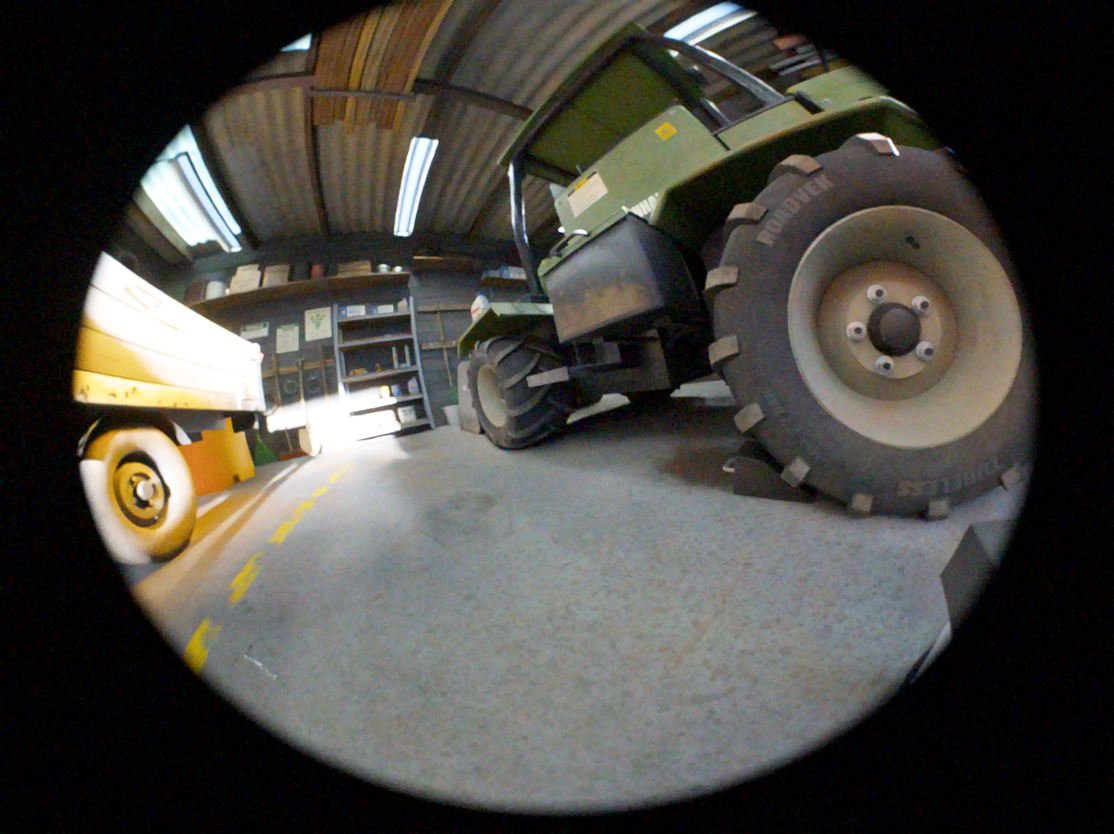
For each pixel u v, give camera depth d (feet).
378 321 7.799
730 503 1.081
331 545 1.054
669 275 1.310
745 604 0.440
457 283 10.192
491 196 7.560
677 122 0.926
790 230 0.533
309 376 6.427
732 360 0.931
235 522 1.034
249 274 3.909
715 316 0.987
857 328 0.562
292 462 4.835
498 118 3.698
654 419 3.776
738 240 0.723
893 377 0.476
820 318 0.758
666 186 0.959
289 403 5.878
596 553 0.982
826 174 0.285
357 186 4.678
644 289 1.241
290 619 0.346
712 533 0.893
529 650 0.453
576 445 3.160
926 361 0.321
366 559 0.961
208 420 1.424
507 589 0.788
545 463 2.620
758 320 0.783
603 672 0.339
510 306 2.799
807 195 0.398
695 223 1.312
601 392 3.329
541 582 0.822
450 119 3.269
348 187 4.561
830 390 0.676
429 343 9.296
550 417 3.091
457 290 10.194
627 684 0.281
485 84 2.224
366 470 3.252
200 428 1.233
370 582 0.762
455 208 8.064
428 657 0.387
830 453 0.610
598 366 2.323
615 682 0.295
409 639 0.456
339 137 2.313
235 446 2.785
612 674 0.326
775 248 0.614
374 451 5.184
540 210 9.560
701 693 0.188
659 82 1.173
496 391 4.055
